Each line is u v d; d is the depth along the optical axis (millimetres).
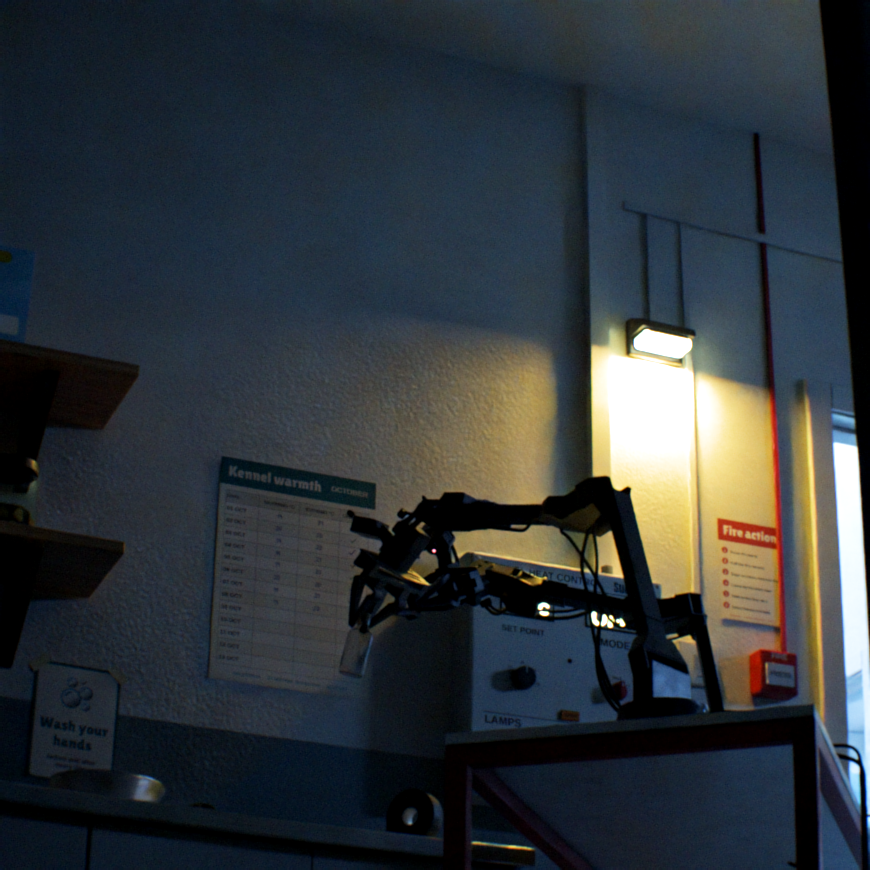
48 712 3588
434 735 3853
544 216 4397
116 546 3496
